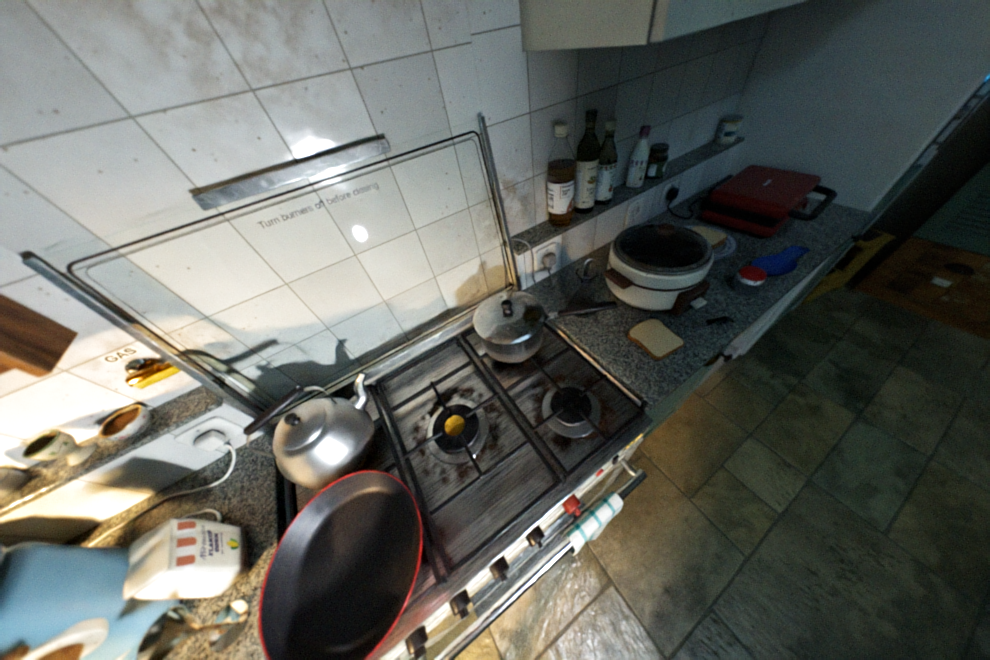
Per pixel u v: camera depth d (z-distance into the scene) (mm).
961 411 1271
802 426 1322
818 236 903
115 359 505
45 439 500
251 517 561
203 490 611
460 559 503
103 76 344
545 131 716
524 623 1012
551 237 839
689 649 920
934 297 1535
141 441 535
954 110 748
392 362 752
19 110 327
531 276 904
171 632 396
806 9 866
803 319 1720
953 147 1525
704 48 849
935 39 723
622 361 691
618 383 689
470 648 988
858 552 1016
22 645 335
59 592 366
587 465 579
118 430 525
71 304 438
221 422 601
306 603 455
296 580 475
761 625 933
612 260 758
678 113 950
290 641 415
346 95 475
